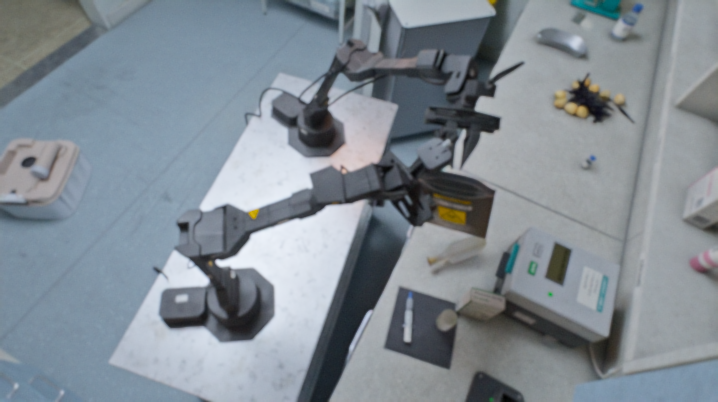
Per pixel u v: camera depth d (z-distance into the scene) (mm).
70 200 2071
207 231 700
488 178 1293
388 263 2087
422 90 2105
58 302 1887
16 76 2582
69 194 2057
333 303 1813
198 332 1039
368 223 2199
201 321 1045
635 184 1312
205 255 683
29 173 1966
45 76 2597
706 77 756
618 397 425
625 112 1474
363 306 1965
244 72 2725
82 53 2722
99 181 2229
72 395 1557
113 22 2844
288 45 2889
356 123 1430
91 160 2295
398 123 2291
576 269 977
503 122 1420
